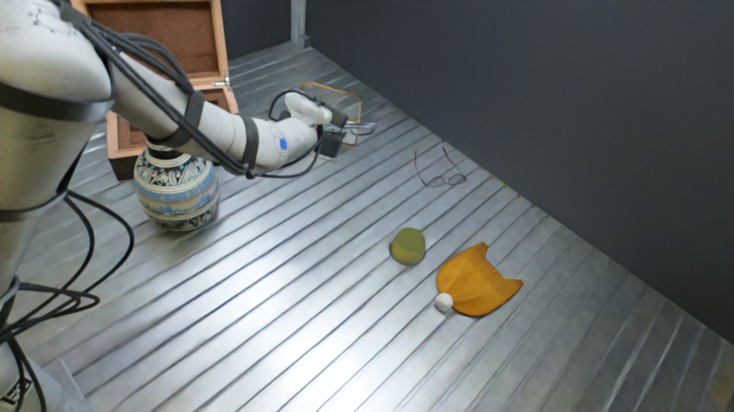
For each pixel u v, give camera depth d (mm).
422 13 1221
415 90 1382
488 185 1289
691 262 1017
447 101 1310
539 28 1008
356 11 1401
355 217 1142
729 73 799
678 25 819
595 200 1117
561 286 1080
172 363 818
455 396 859
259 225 1062
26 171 347
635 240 1091
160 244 984
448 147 1379
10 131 313
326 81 1520
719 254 964
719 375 982
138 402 766
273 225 1069
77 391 747
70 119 330
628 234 1097
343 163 1255
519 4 1014
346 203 1170
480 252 1101
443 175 1305
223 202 1093
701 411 917
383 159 1294
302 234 1064
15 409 618
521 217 1237
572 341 982
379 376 862
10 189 352
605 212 1113
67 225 980
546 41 1011
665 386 943
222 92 1280
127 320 859
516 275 1083
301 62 1578
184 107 465
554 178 1172
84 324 841
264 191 1138
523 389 890
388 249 1074
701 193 930
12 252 408
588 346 979
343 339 901
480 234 1154
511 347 948
